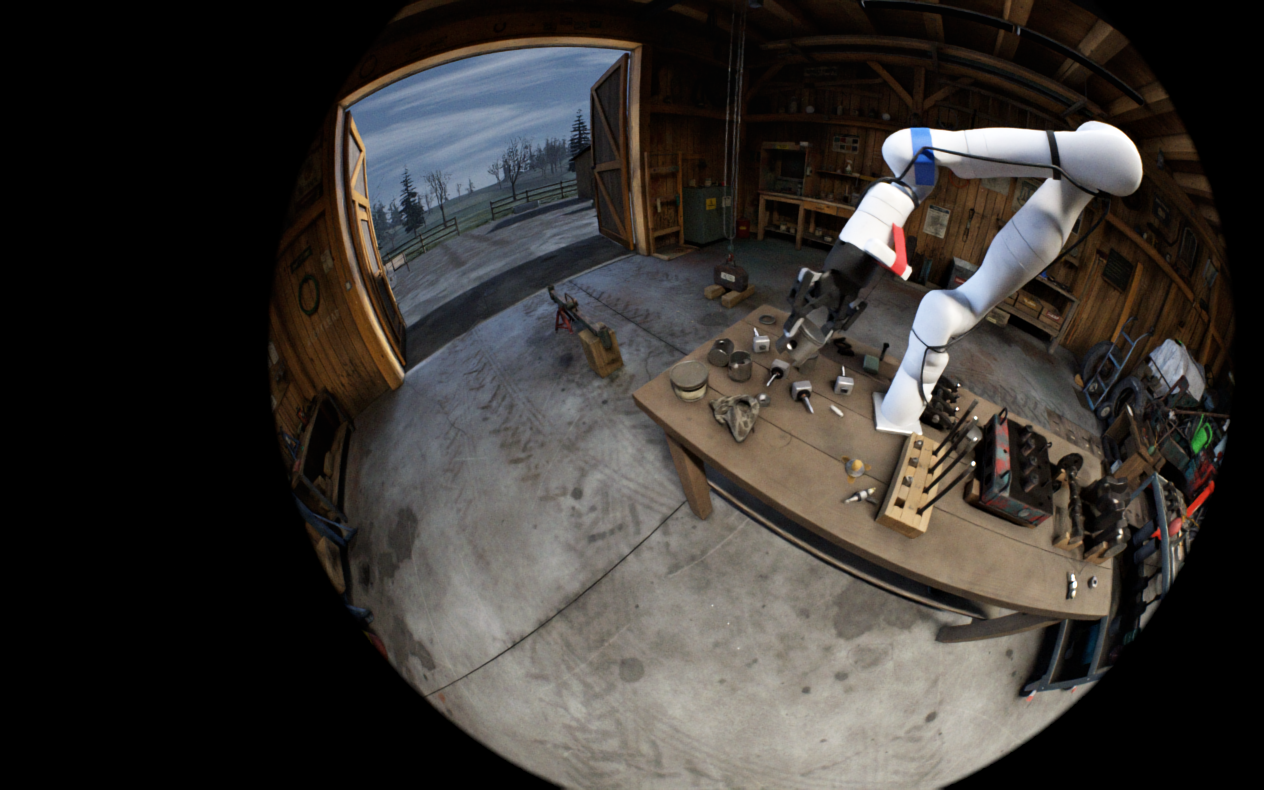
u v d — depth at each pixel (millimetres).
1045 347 2449
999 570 275
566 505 1032
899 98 2566
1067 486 356
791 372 754
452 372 1591
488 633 336
